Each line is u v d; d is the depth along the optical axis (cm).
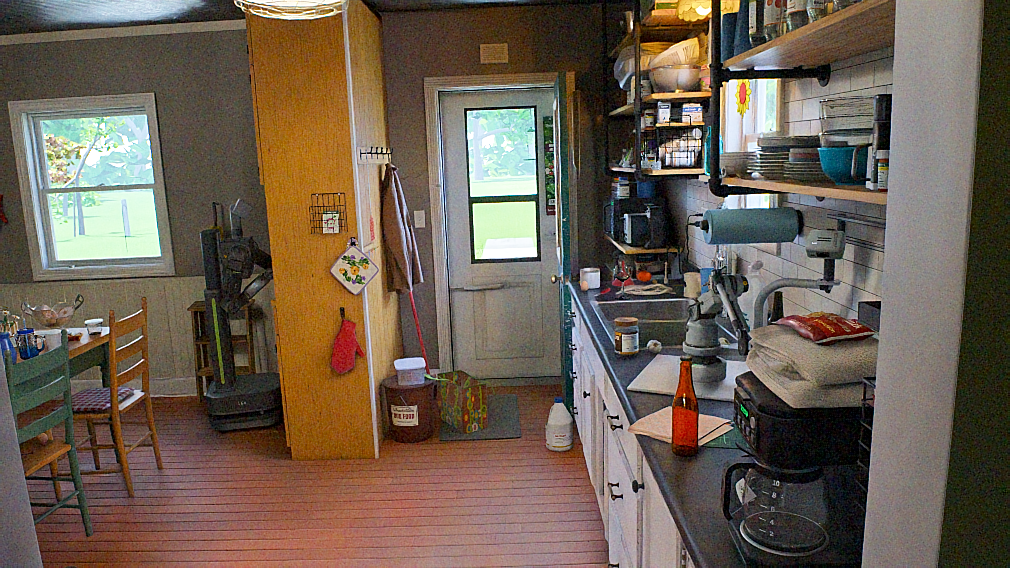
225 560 283.7
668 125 307.4
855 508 109.5
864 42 156.1
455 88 457.0
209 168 466.9
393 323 453.3
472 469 361.8
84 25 439.7
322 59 340.6
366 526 308.1
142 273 478.8
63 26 437.3
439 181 466.5
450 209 483.5
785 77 199.3
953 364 57.6
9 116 460.7
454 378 437.5
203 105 459.3
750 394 109.0
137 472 370.1
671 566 142.7
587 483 341.2
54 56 453.5
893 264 66.6
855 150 131.3
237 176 467.9
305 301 362.9
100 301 484.1
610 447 233.0
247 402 417.4
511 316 498.1
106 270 478.7
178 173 467.6
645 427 171.3
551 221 484.8
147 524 314.4
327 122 346.1
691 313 204.1
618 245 398.5
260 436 415.8
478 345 502.2
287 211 354.3
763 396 107.0
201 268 479.5
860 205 182.7
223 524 313.1
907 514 65.2
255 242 445.5
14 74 455.6
